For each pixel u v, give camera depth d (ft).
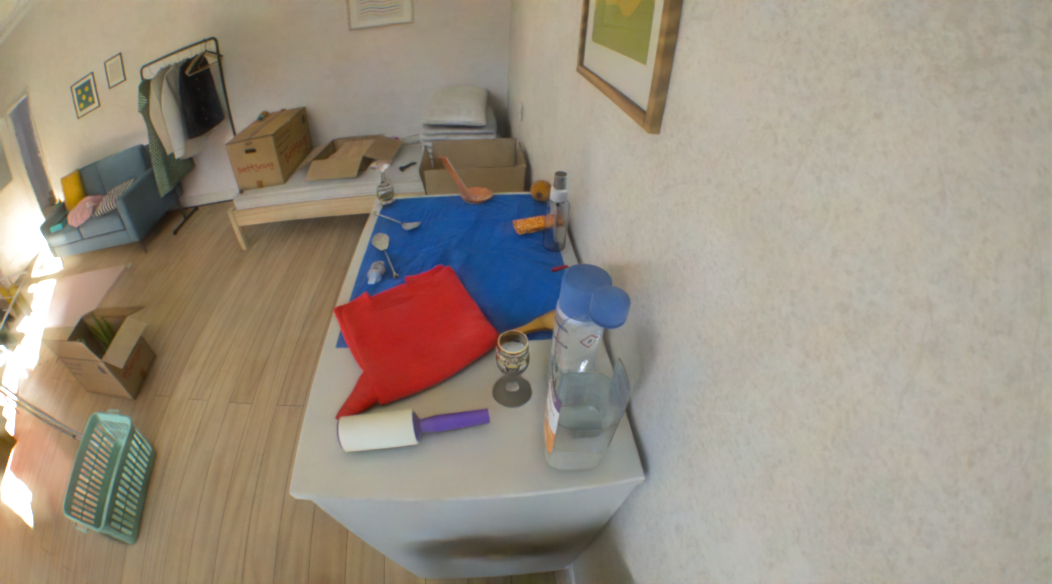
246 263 7.242
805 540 0.660
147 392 4.453
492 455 1.597
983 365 0.308
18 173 4.996
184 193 8.930
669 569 1.352
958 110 0.309
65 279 6.142
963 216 0.343
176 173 7.463
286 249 7.680
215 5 5.770
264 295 6.544
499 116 9.552
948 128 0.339
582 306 1.462
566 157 3.069
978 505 0.259
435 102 7.142
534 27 4.341
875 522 0.475
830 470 0.631
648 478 1.645
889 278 0.513
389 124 9.205
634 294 1.810
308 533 3.586
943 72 0.314
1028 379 0.218
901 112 0.428
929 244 0.419
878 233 0.532
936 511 0.342
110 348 3.772
